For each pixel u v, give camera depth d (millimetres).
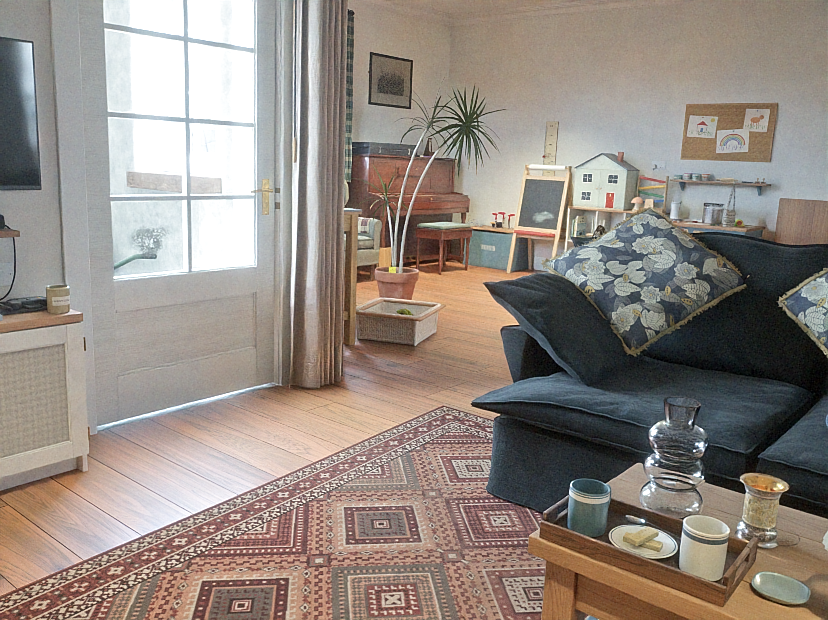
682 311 2791
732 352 2861
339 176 3756
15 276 2812
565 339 2620
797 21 6618
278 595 2034
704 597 1350
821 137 6612
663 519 1597
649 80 7522
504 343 2794
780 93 6777
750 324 2843
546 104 8287
